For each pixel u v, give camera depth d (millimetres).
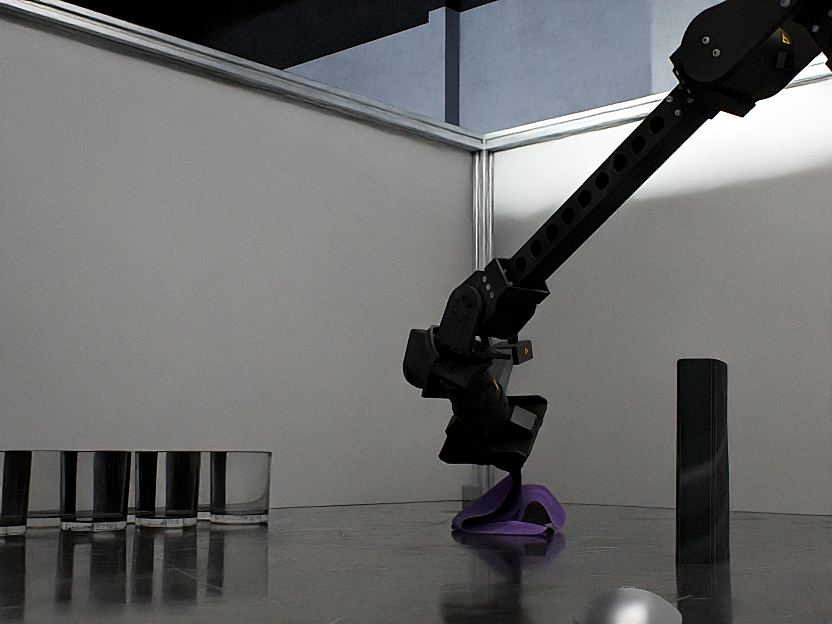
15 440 1492
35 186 1539
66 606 694
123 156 1644
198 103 1748
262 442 1791
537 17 5906
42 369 1528
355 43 6815
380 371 1994
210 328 1734
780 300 1793
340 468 1908
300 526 1400
